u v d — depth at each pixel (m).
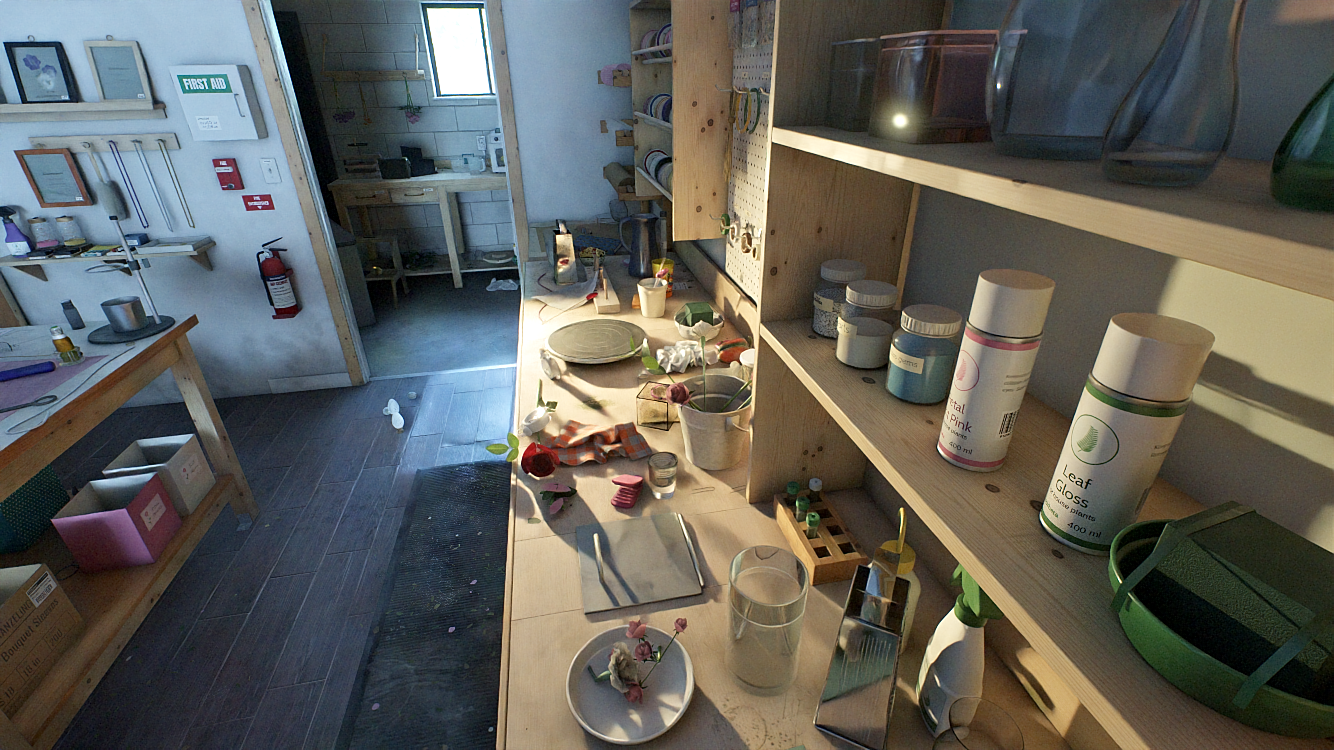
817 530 0.975
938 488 0.561
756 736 0.719
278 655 1.854
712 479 1.174
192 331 3.164
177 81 2.585
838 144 0.633
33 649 1.497
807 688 0.774
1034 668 0.746
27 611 1.491
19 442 1.382
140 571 1.844
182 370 2.090
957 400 0.572
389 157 5.023
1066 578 0.460
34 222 2.730
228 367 3.284
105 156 2.748
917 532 0.974
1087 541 0.478
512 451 1.232
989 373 0.538
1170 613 0.397
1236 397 0.499
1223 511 0.399
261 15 2.624
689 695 0.743
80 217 2.835
